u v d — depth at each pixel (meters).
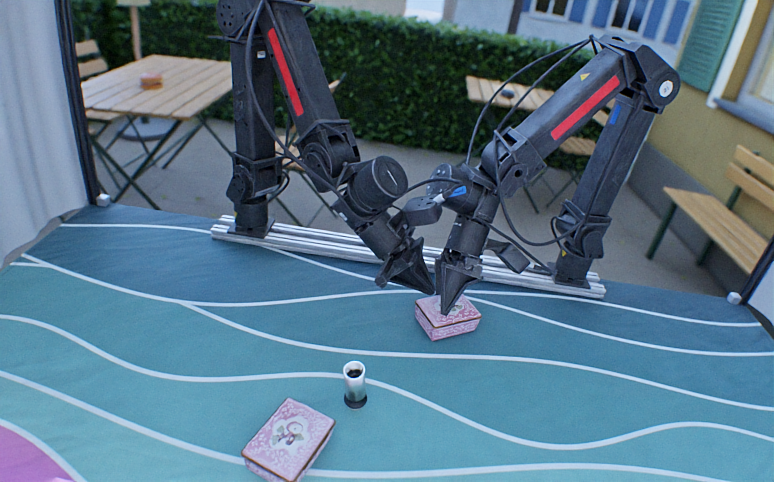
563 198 3.503
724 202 2.771
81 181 0.854
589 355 0.700
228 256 0.790
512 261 0.685
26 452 0.431
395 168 0.601
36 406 0.480
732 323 0.827
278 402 0.548
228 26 0.625
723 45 2.833
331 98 0.633
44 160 0.761
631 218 3.366
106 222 0.825
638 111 0.630
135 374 0.548
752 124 2.574
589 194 0.736
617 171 0.708
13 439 0.439
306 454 0.455
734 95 2.882
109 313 0.629
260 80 0.681
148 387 0.535
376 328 0.686
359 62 3.666
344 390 0.579
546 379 0.644
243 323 0.656
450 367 0.639
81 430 0.468
